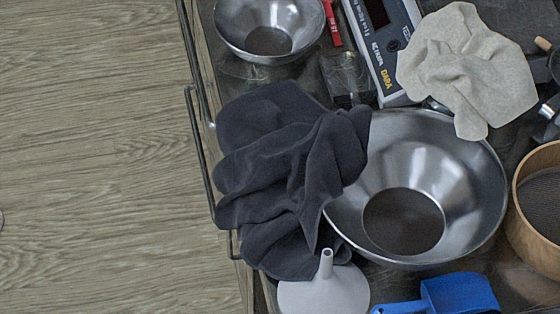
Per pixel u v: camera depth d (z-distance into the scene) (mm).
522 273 1397
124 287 2359
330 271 1311
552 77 1451
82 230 2448
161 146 2599
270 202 1452
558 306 1369
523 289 1382
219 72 1604
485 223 1386
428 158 1471
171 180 2538
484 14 1557
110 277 2374
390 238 1426
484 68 1458
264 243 1391
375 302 1368
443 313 1355
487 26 1542
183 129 2632
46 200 2498
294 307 1339
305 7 1641
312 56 1626
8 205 2488
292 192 1447
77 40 2810
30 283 2362
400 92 1527
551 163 1480
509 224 1413
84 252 2412
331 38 1649
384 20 1603
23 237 2435
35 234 2440
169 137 2617
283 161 1429
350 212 1434
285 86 1570
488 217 1387
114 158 2575
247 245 1404
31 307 2325
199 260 2404
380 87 1547
